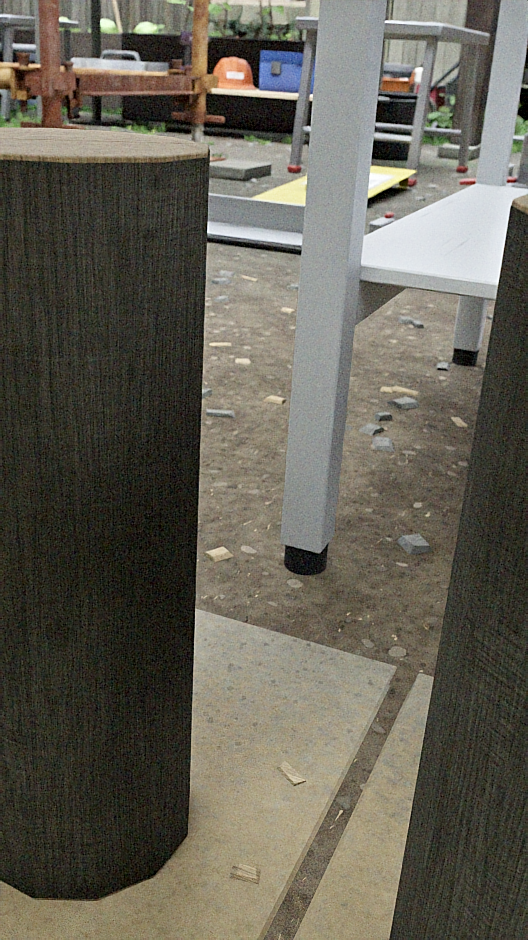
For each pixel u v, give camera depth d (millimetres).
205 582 672
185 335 334
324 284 599
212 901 416
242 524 759
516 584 252
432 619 644
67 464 323
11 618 348
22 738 372
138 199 296
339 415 646
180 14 8090
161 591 365
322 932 404
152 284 310
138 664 371
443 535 761
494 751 271
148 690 379
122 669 368
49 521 332
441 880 305
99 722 372
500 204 945
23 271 294
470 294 597
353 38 537
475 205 925
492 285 589
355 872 436
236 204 1988
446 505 814
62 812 389
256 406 1017
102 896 412
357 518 780
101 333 307
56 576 341
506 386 247
